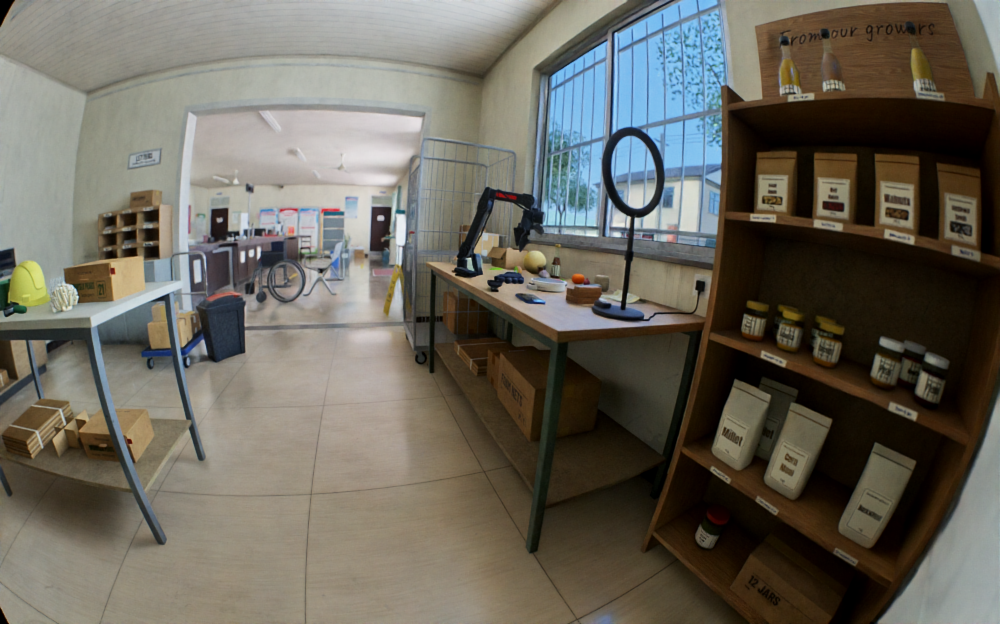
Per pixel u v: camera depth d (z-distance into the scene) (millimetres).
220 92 2210
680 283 1299
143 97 1704
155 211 2141
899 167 357
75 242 1567
